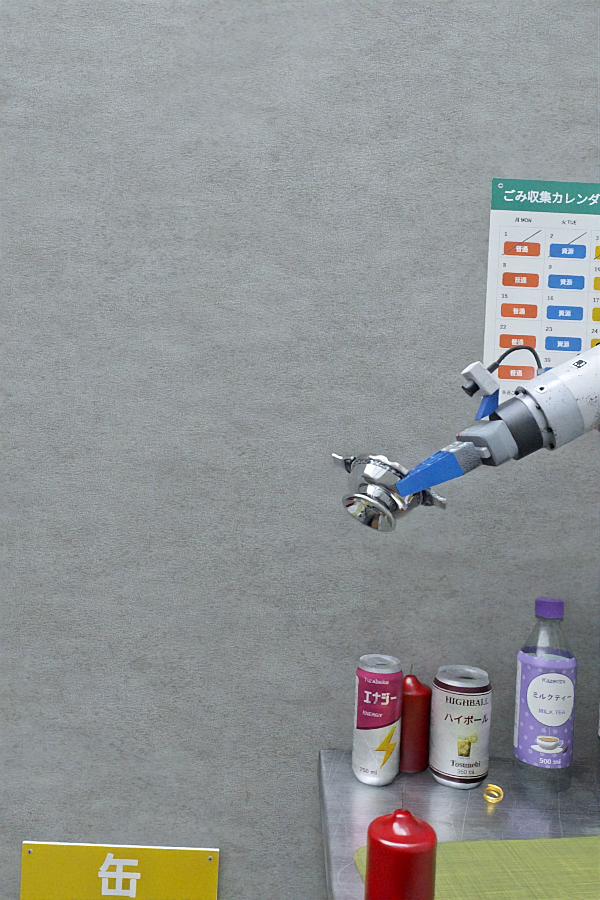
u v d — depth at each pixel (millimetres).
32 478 923
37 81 919
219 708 928
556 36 926
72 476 923
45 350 922
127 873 921
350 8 923
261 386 925
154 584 926
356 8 923
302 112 923
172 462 925
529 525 930
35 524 923
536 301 925
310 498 927
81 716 926
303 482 927
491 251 924
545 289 925
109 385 923
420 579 929
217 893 929
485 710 829
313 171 924
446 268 926
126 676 926
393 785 831
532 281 925
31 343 922
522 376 925
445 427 928
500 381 925
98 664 926
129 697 926
